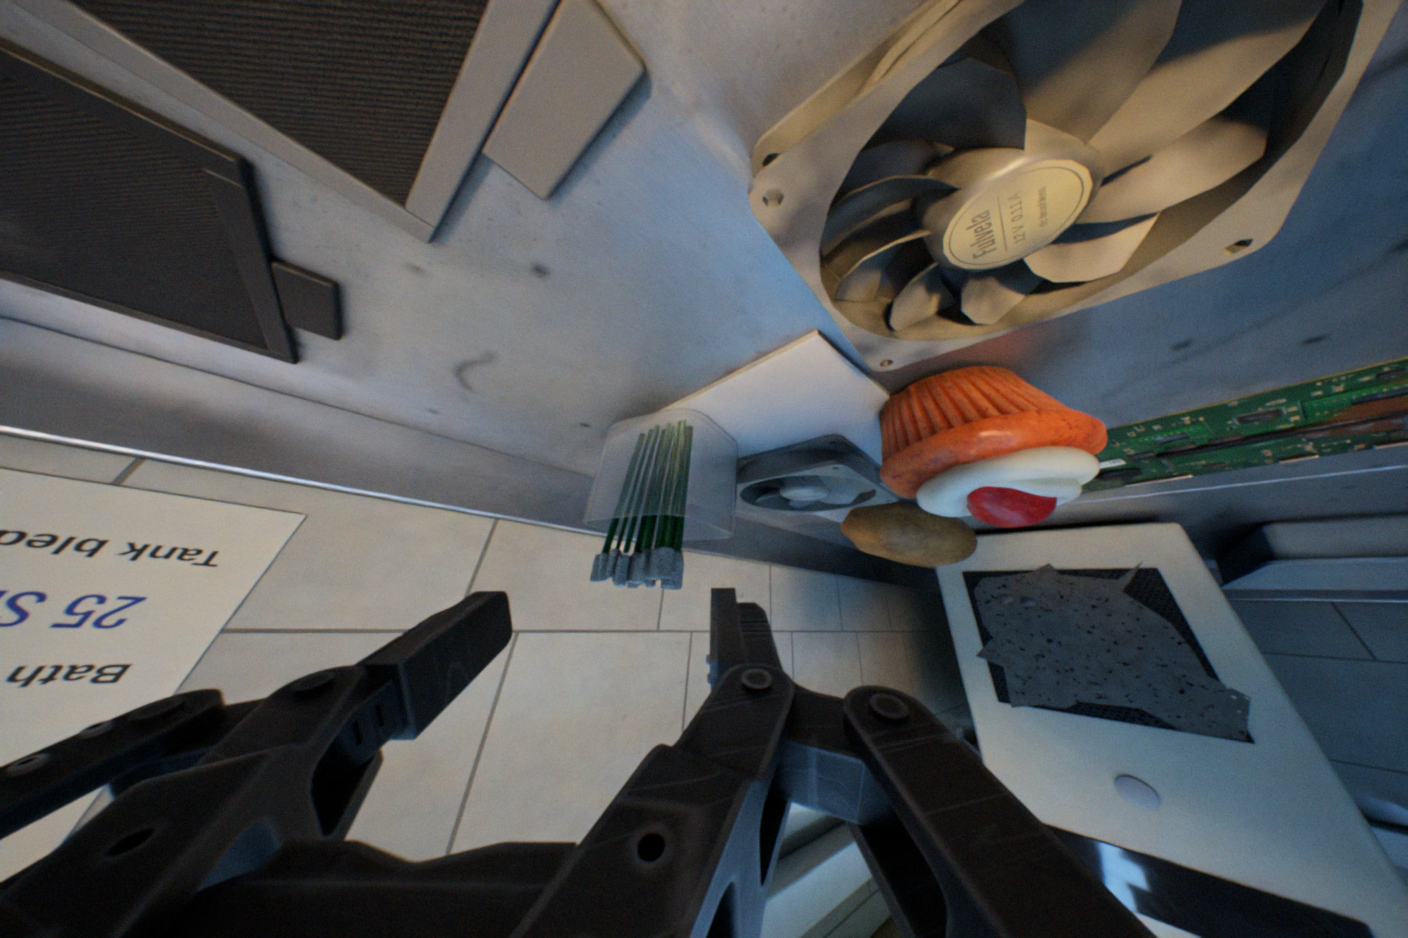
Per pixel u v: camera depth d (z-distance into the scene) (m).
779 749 0.051
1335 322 0.123
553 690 0.246
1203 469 0.235
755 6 0.065
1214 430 0.190
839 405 0.181
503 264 0.118
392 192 0.096
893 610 0.611
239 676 0.166
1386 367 0.140
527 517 0.267
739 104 0.077
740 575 0.401
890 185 0.076
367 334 0.153
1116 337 0.134
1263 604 0.545
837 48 0.069
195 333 0.154
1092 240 0.089
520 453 0.272
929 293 0.111
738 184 0.092
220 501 0.180
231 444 0.184
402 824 0.183
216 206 0.101
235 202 0.100
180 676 0.156
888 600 0.612
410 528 0.225
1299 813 0.234
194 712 0.058
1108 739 0.295
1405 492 0.256
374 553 0.210
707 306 0.130
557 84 0.073
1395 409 0.162
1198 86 0.061
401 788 0.187
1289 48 0.054
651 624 0.310
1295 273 0.107
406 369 0.176
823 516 0.389
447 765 0.200
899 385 0.168
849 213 0.087
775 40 0.068
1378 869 0.213
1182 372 0.150
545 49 0.069
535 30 0.067
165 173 0.095
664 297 0.127
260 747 0.051
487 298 0.132
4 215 0.108
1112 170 0.070
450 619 0.088
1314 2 0.051
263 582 0.180
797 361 0.151
